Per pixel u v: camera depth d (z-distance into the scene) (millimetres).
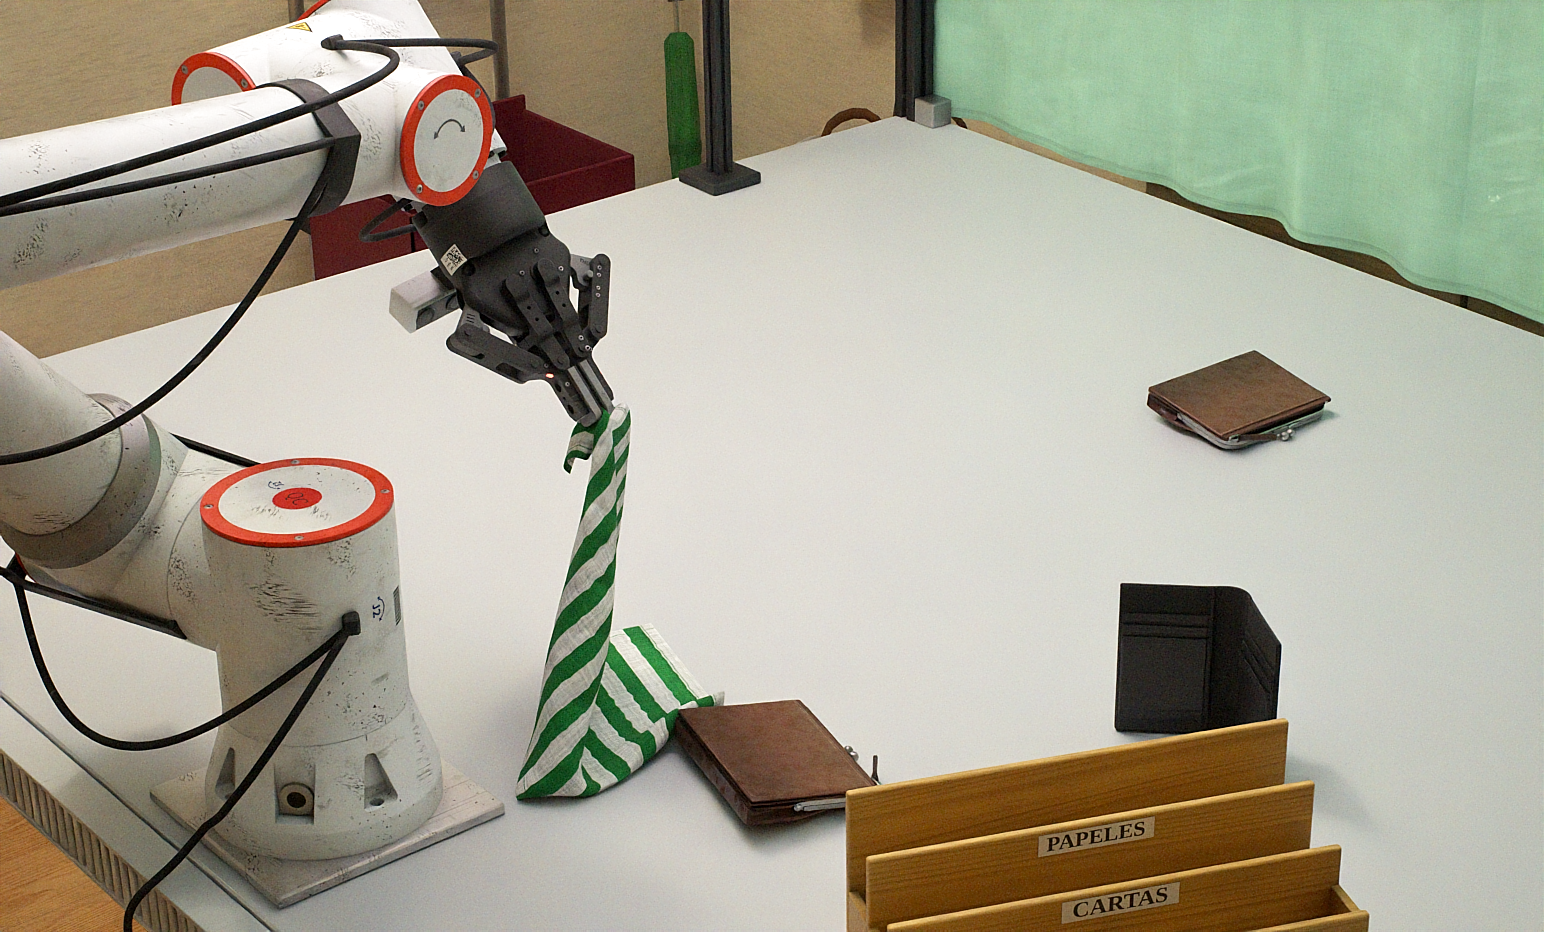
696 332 2521
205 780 1802
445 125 1693
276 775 1748
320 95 1635
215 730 1914
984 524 2178
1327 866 1622
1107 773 1646
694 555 2136
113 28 3550
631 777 1855
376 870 1760
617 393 2404
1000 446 2303
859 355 2472
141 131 1532
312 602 1699
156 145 1531
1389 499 2209
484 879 1750
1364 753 1873
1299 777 1847
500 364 1837
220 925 1714
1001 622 2038
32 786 1877
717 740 1837
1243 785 1679
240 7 3656
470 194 1814
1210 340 2494
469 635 2028
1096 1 2831
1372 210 2654
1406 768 1855
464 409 2378
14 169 1457
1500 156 2511
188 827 1798
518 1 3933
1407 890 1730
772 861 1765
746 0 4055
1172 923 1607
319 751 1741
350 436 2332
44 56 3502
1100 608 2055
